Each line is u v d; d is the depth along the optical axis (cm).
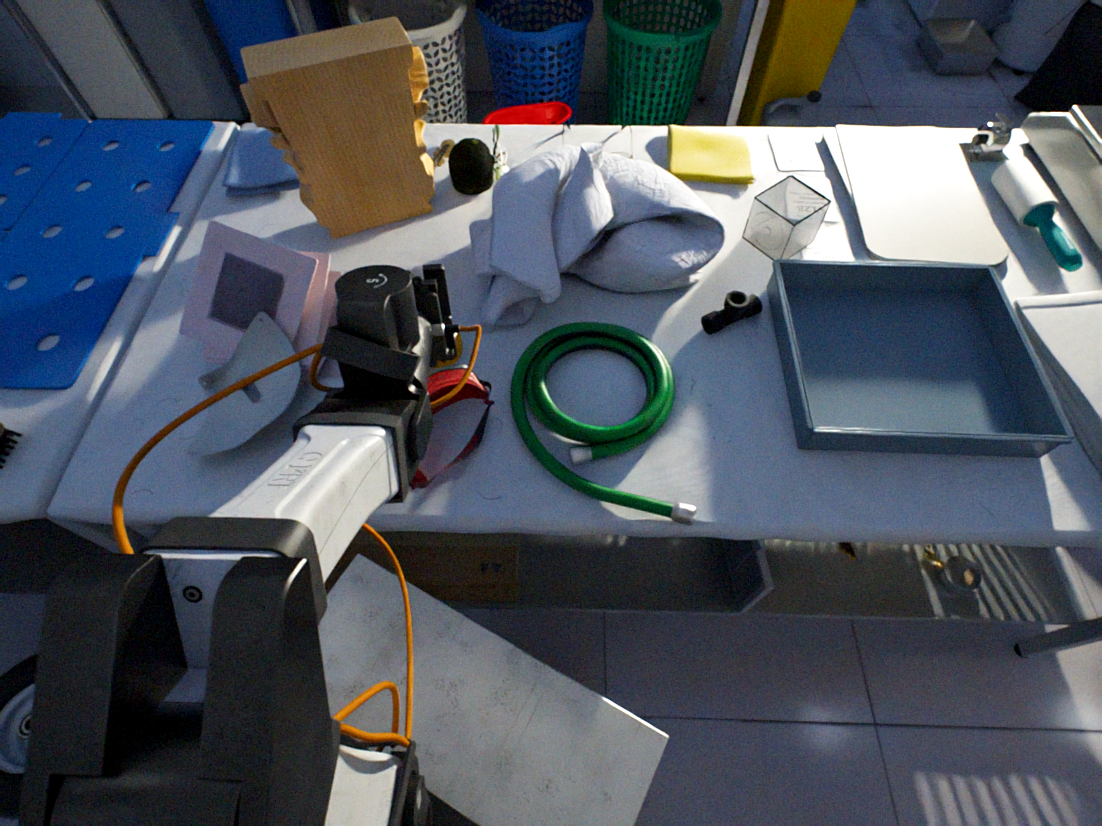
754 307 80.8
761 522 67.3
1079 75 232.9
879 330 81.3
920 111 253.5
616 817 54.6
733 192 97.2
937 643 140.5
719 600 124.5
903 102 257.1
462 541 119.1
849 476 70.2
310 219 94.6
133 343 81.5
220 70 215.5
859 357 78.9
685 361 79.3
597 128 106.8
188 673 138.2
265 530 25.7
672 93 212.2
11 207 95.6
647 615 144.3
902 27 290.5
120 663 21.9
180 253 90.8
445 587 116.2
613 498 67.0
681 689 135.7
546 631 142.6
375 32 75.4
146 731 22.9
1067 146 93.4
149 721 23.4
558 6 218.3
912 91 261.5
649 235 80.4
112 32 205.4
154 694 23.8
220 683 21.4
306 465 33.0
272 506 28.4
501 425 74.2
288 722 22.3
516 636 142.0
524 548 130.7
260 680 21.4
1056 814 122.7
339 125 78.5
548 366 76.1
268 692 21.3
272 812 21.2
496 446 72.7
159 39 206.7
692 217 83.4
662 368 74.8
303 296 74.6
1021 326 75.4
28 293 85.6
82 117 242.0
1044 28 250.1
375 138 81.8
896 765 127.5
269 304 74.6
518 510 68.2
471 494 69.3
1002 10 277.4
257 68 71.1
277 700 21.4
